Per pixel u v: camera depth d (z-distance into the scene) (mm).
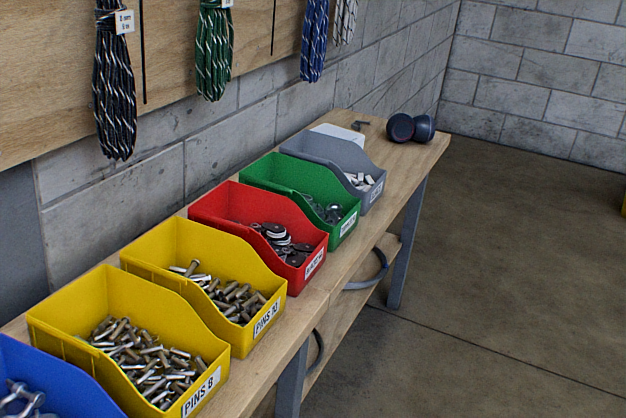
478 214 3003
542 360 2067
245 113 1513
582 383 1989
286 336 979
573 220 3051
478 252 2671
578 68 3548
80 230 1069
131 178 1160
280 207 1181
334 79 2036
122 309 935
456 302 2316
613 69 3468
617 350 2156
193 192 1390
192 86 1221
